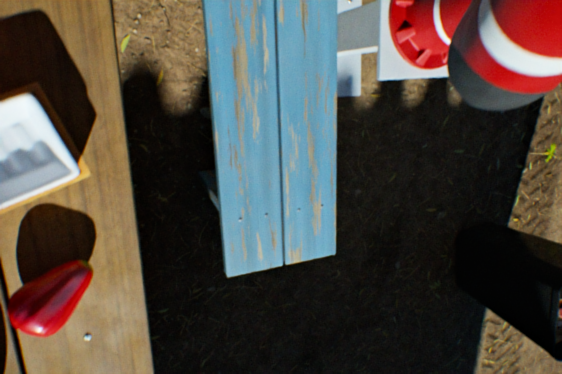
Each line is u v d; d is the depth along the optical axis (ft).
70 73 1.253
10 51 1.179
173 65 3.647
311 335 5.126
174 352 4.410
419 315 5.841
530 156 5.905
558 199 6.436
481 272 5.322
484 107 1.431
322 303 5.057
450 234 5.660
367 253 5.135
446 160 5.257
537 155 5.962
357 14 2.953
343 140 4.559
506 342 6.893
